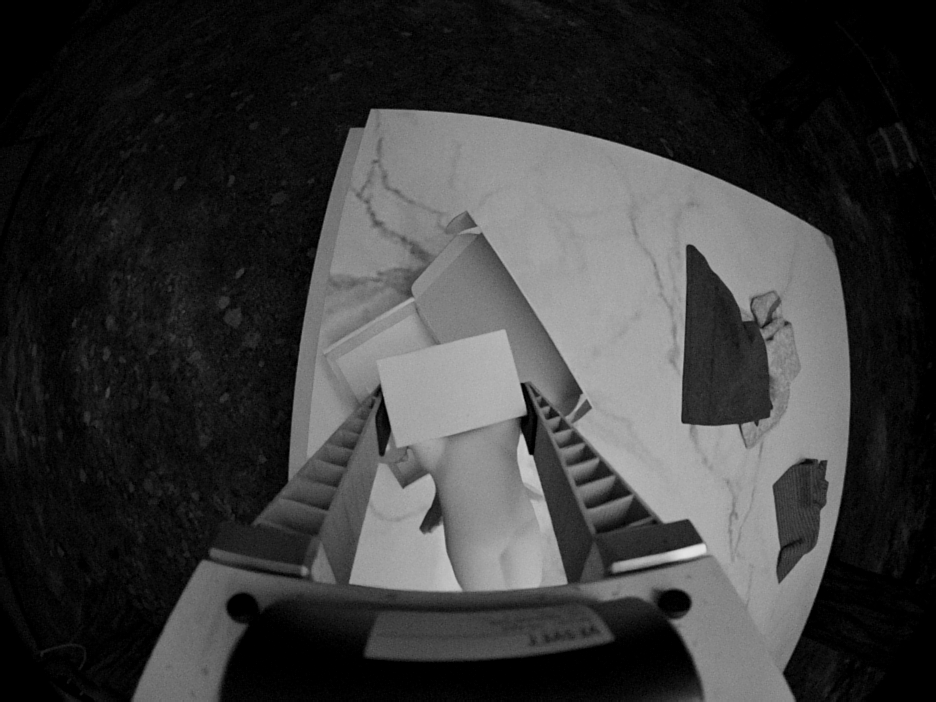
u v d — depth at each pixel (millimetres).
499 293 409
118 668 640
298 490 97
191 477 1228
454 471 146
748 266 633
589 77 1628
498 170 607
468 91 1545
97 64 1459
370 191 584
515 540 142
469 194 596
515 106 1550
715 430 581
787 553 540
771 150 1731
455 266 436
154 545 1157
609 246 605
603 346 581
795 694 1134
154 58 1483
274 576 53
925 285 1974
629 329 589
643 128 1608
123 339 1263
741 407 560
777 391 563
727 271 625
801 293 645
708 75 1777
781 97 1465
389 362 147
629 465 561
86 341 1234
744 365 539
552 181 613
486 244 397
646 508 84
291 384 1317
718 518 562
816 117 1966
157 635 1022
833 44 743
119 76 1447
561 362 388
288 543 68
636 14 1821
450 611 50
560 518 104
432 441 154
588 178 621
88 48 1498
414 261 574
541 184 610
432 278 461
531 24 1672
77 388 1197
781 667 521
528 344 408
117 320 1268
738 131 1709
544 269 589
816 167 1802
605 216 613
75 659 461
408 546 520
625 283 599
